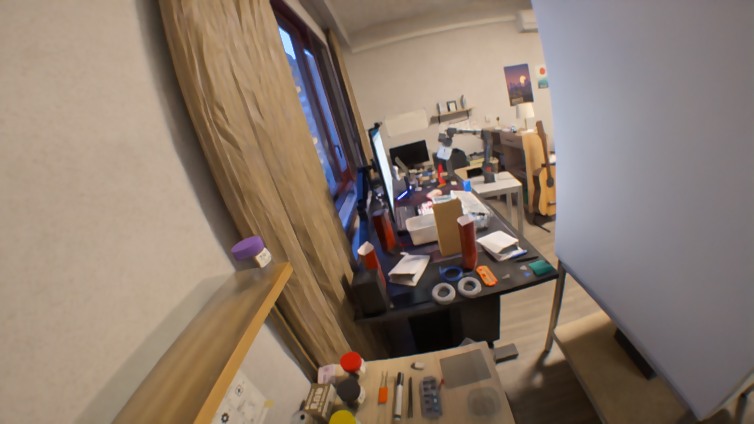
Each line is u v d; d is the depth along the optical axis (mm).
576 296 1381
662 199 362
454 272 977
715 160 222
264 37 728
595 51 435
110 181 266
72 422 124
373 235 1516
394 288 995
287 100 866
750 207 166
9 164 123
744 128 156
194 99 404
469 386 528
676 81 258
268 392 487
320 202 935
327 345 724
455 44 2943
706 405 207
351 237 1866
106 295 229
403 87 3219
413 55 3041
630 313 490
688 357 283
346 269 1046
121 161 288
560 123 692
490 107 3243
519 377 1067
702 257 269
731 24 121
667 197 347
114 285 244
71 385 143
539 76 3000
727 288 211
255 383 460
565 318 1273
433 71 3110
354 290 851
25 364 103
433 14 2788
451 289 863
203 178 480
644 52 304
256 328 332
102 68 248
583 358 834
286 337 637
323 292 800
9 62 106
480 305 1168
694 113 242
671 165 322
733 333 187
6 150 119
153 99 359
